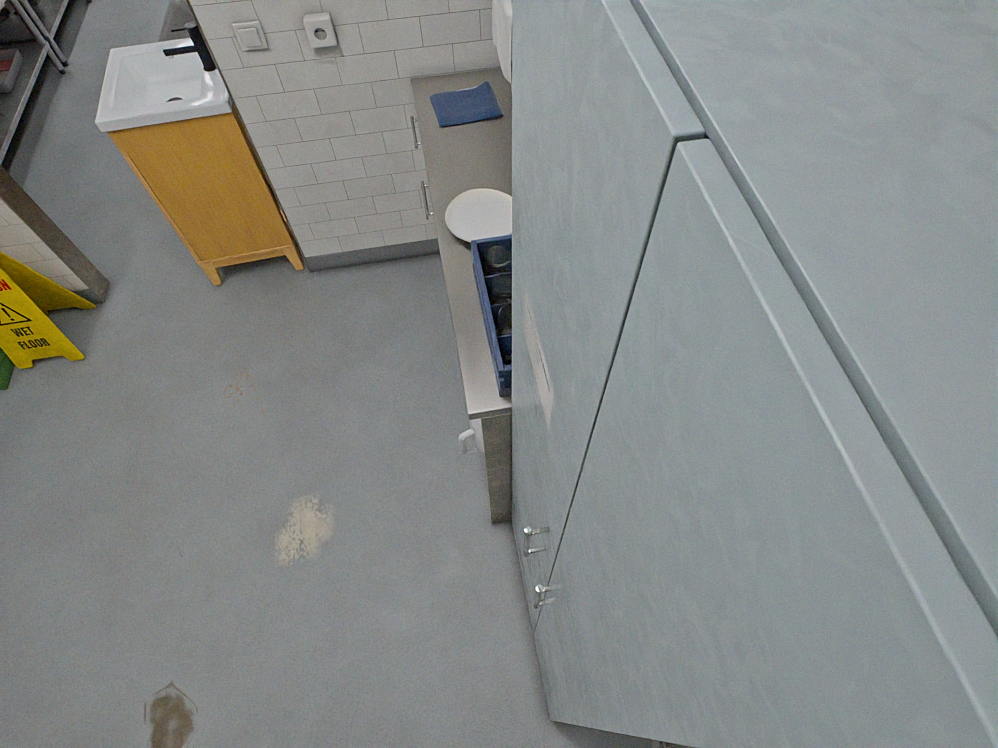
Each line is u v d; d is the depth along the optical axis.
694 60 0.281
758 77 0.273
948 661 0.149
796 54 0.282
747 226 0.228
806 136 0.250
